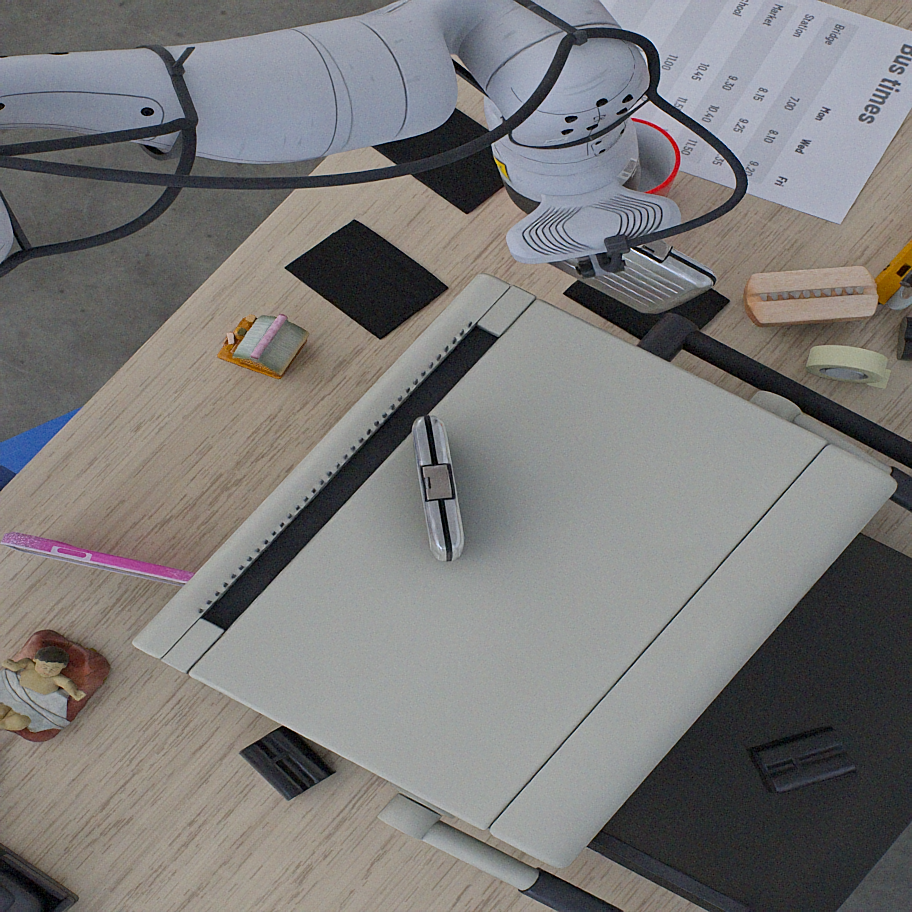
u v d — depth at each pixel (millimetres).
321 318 1426
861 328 1424
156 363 1418
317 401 1412
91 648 1368
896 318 1426
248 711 1361
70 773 1351
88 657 1346
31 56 739
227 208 2439
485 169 1446
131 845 1340
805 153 1454
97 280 2418
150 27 2495
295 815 1345
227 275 1433
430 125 826
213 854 1339
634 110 909
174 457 1402
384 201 1446
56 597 1379
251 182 695
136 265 2422
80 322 2406
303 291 1430
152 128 737
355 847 1340
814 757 1287
